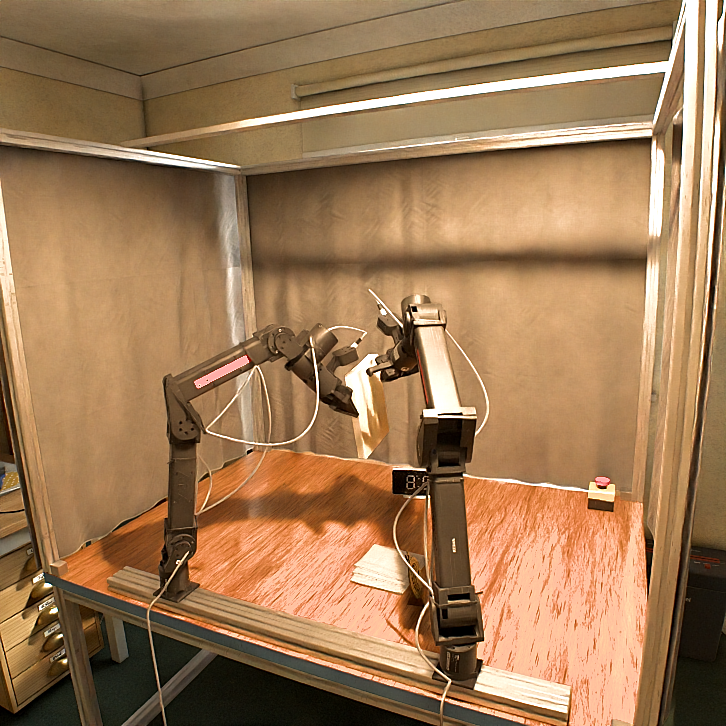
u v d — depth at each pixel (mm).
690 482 700
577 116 1977
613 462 1623
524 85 1026
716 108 722
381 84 2272
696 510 2076
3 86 2200
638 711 765
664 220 1939
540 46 1950
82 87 2530
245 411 2078
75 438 1403
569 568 1260
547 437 1686
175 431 1083
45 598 1865
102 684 1976
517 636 1046
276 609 1158
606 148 1452
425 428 897
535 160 1533
